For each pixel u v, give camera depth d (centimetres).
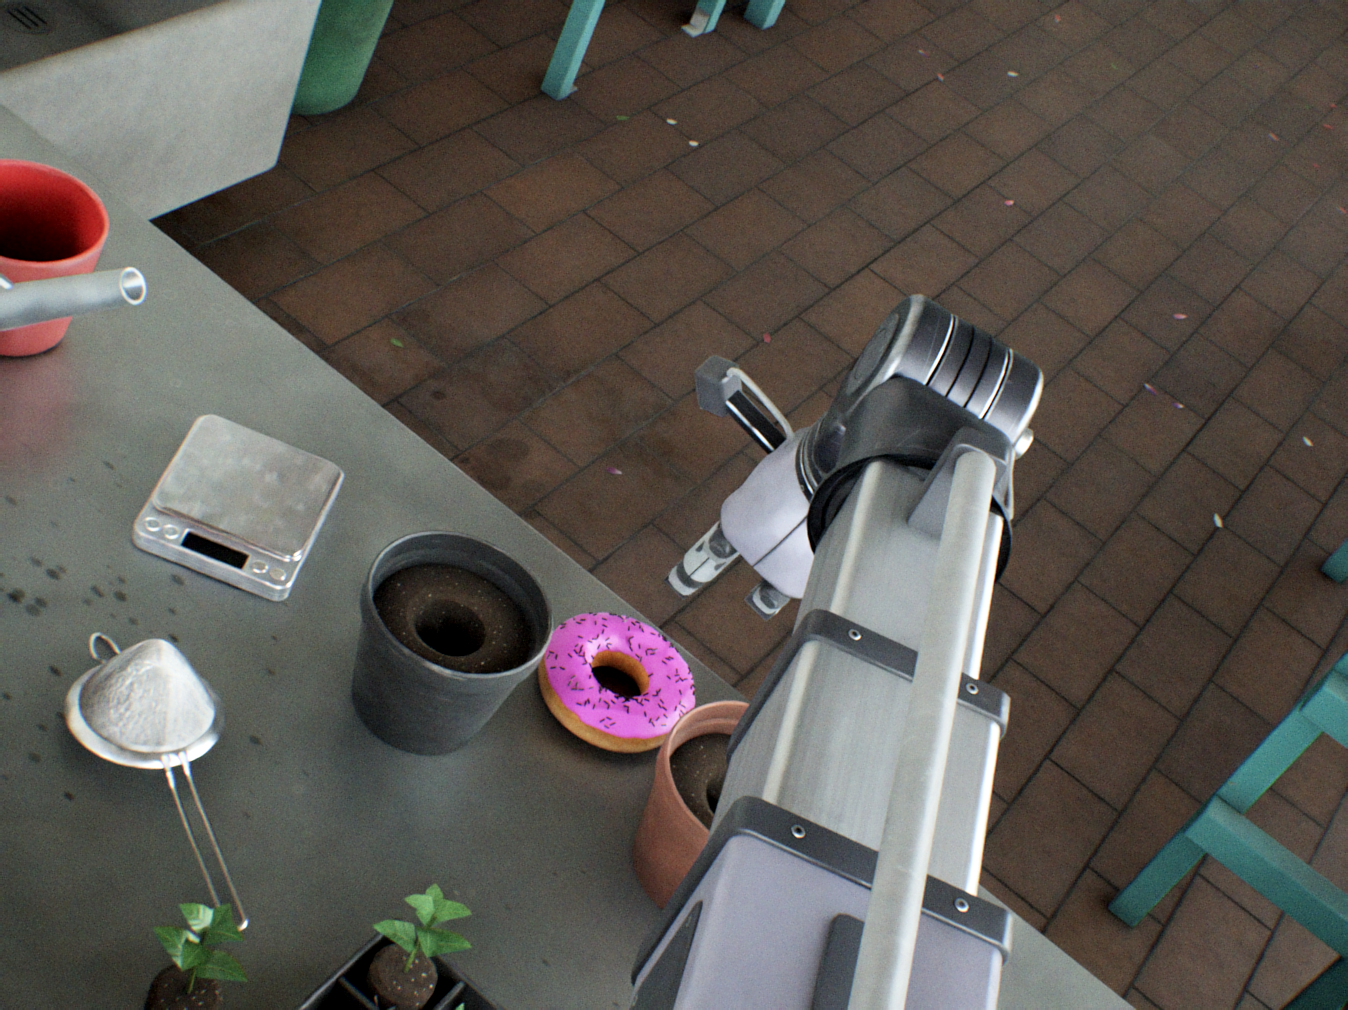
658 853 112.2
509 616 116.2
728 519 95.5
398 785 114.2
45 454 122.3
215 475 123.7
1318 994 229.6
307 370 136.9
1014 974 121.4
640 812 119.5
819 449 87.9
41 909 100.2
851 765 61.7
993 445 70.5
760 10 372.5
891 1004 50.8
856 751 62.3
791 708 62.9
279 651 118.0
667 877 112.5
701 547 98.6
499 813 115.5
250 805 109.4
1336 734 208.2
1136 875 238.1
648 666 124.7
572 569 132.5
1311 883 220.0
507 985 107.3
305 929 105.1
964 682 66.3
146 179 234.6
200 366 133.2
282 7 234.7
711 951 53.7
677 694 123.0
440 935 96.0
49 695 109.7
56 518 119.0
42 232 129.6
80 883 102.1
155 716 111.3
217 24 226.0
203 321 136.5
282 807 110.1
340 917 106.4
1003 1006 119.3
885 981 51.3
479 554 117.7
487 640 114.6
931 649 61.7
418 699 111.3
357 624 121.9
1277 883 220.9
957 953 56.8
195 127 236.1
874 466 75.0
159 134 230.6
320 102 297.5
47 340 127.2
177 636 116.0
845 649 65.4
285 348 137.7
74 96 212.2
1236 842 221.5
